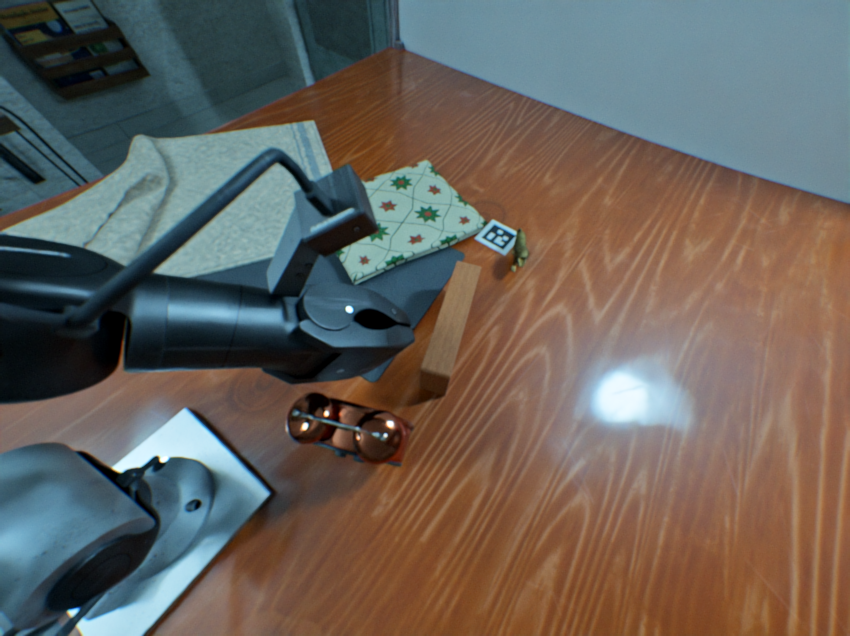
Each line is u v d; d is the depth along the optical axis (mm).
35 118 909
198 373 420
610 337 472
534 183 650
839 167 617
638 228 593
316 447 379
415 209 565
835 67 549
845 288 534
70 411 392
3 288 143
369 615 306
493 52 810
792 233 597
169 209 565
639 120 728
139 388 408
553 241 568
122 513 237
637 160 703
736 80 612
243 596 311
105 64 1639
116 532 230
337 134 712
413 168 627
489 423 402
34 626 215
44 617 218
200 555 316
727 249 573
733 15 569
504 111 789
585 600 319
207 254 515
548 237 573
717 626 316
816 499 375
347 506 350
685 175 680
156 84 1889
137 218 526
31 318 139
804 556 348
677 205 630
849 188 628
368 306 288
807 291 529
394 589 316
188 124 2017
